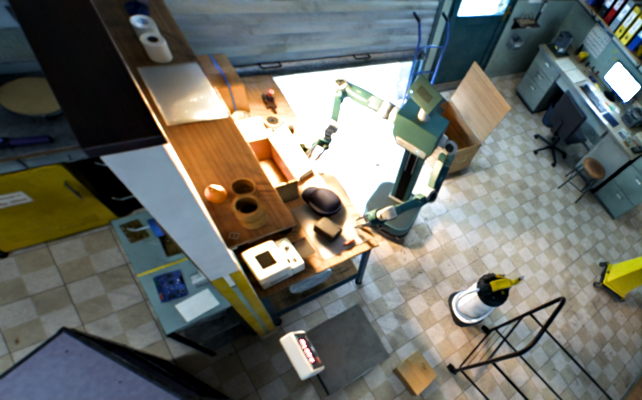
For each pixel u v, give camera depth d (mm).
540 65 4308
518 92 4760
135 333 2119
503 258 3501
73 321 2032
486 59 4196
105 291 2148
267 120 2171
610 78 4158
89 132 617
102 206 2128
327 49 2684
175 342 2177
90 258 2189
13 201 1792
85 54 673
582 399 3160
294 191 2001
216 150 1399
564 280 3700
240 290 1492
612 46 4143
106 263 2210
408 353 2719
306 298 2412
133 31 1479
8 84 1666
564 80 4147
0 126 1610
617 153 4028
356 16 2575
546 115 4690
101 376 1242
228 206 1324
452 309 3011
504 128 4413
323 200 2026
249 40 2271
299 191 2110
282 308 2309
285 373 2338
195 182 1314
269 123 2168
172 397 1293
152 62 1453
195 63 1530
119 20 1476
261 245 1744
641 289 4126
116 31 1449
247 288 1516
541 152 4502
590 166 3985
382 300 2819
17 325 1933
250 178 1405
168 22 1566
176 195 830
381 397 2507
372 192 3224
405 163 2560
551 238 3895
